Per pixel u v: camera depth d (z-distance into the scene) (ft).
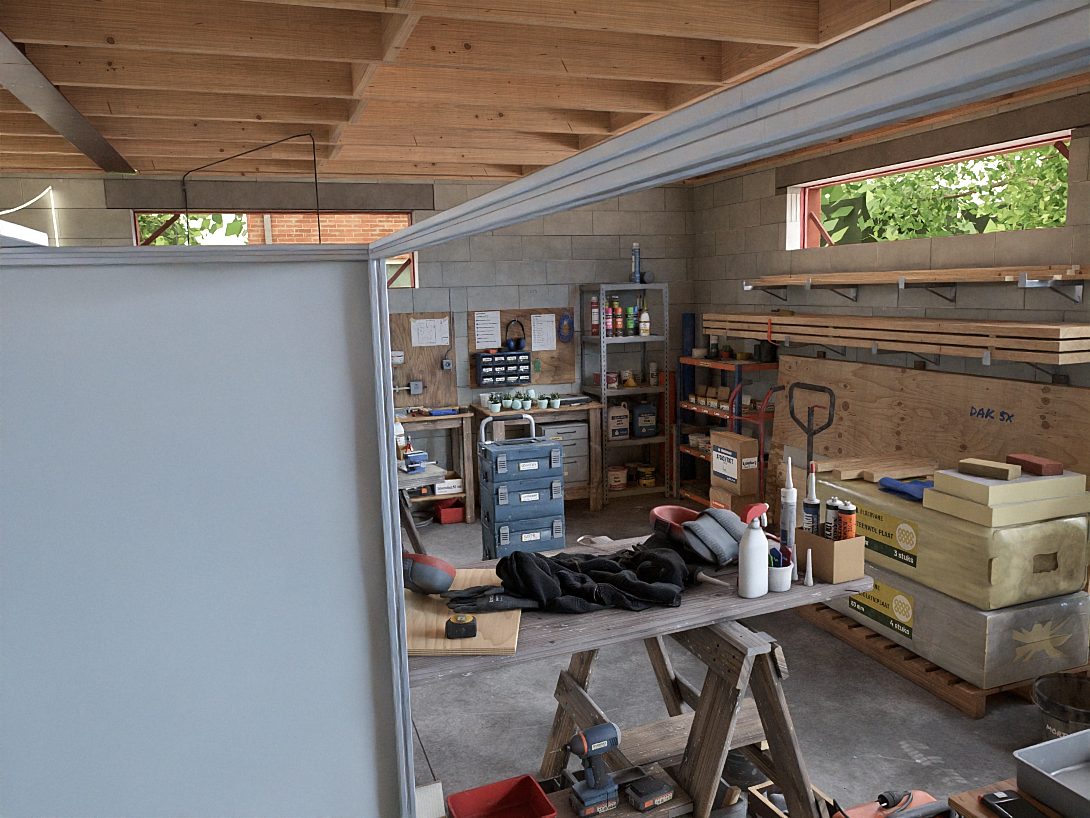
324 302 3.415
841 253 17.768
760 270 20.646
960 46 0.588
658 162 0.994
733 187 21.513
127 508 3.262
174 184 19.004
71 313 3.107
